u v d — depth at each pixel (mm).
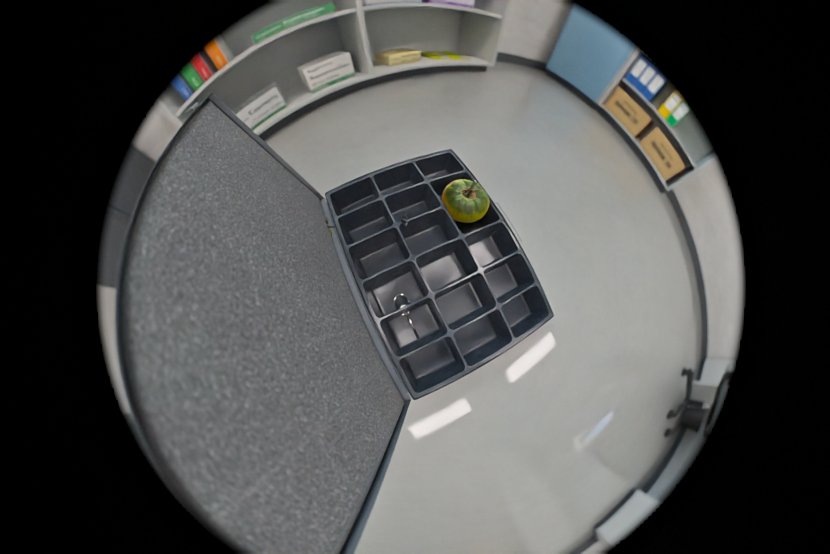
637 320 366
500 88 530
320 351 157
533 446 315
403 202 372
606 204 430
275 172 183
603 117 602
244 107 271
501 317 306
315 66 293
